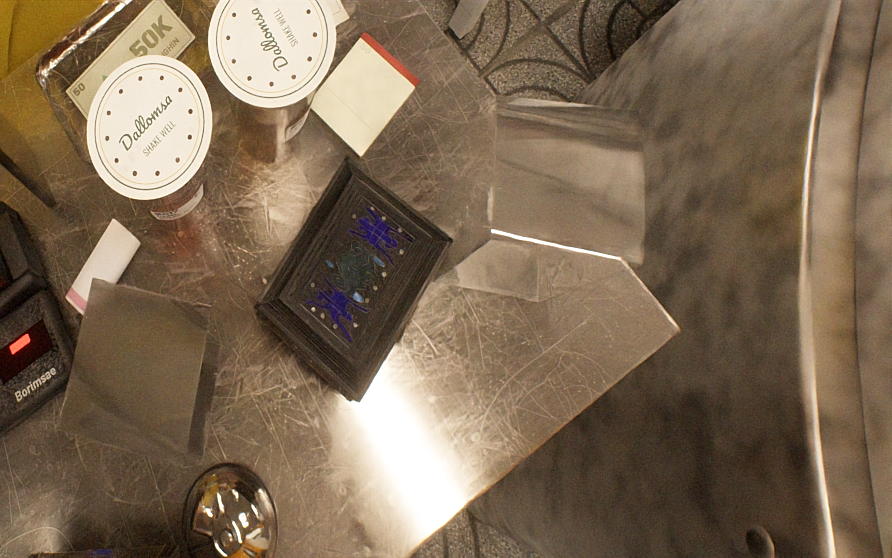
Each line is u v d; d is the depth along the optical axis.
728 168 0.640
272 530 0.473
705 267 0.637
